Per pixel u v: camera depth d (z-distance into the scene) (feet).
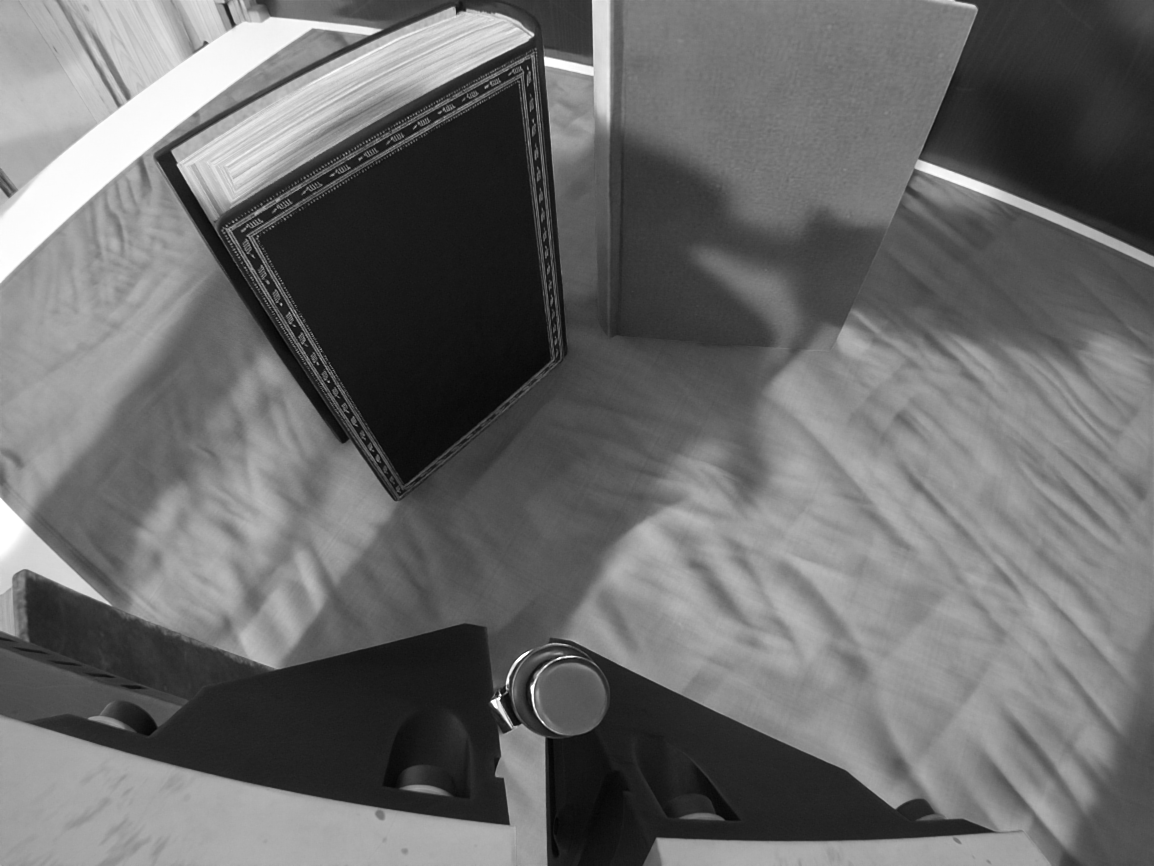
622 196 0.975
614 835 0.191
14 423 1.221
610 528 1.073
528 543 1.062
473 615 1.001
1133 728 0.854
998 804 0.819
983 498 1.079
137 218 1.567
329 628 0.991
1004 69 1.291
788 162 0.880
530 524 1.079
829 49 0.721
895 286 1.346
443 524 1.083
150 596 1.017
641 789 0.190
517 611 1.003
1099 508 1.059
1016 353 1.248
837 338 1.272
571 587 1.022
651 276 1.122
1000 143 1.442
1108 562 1.004
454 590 1.022
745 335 1.233
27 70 3.552
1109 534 1.031
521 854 0.820
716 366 1.240
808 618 0.984
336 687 0.219
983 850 0.167
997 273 1.370
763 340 1.240
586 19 1.725
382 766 0.170
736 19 0.705
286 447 1.169
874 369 1.230
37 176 1.755
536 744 0.899
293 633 0.987
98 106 4.014
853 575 1.017
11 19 3.320
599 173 0.956
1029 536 1.038
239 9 2.170
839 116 0.803
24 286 1.459
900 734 0.885
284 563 1.049
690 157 0.894
